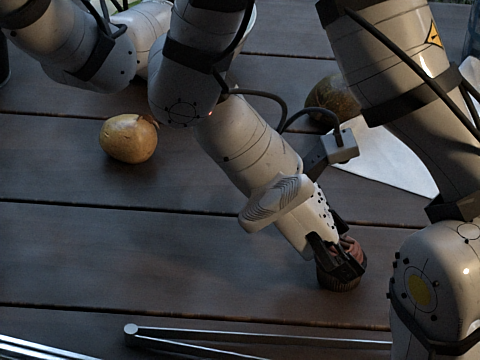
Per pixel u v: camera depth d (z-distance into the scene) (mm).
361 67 1053
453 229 1061
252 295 1483
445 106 1055
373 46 1043
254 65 1838
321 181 1647
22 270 1493
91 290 1475
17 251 1517
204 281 1496
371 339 1440
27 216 1565
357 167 1669
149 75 1260
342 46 1061
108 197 1601
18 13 1161
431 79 1023
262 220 1325
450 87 1054
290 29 1915
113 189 1613
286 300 1480
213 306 1466
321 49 1879
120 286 1482
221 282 1496
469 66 1814
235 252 1537
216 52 1210
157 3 1474
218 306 1466
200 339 1418
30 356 1367
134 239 1545
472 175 1075
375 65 1045
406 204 1622
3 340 1382
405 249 1074
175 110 1237
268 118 1744
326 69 1840
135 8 1447
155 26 1428
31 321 1432
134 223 1566
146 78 1745
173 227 1565
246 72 1824
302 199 1317
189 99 1232
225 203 1604
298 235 1384
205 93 1233
